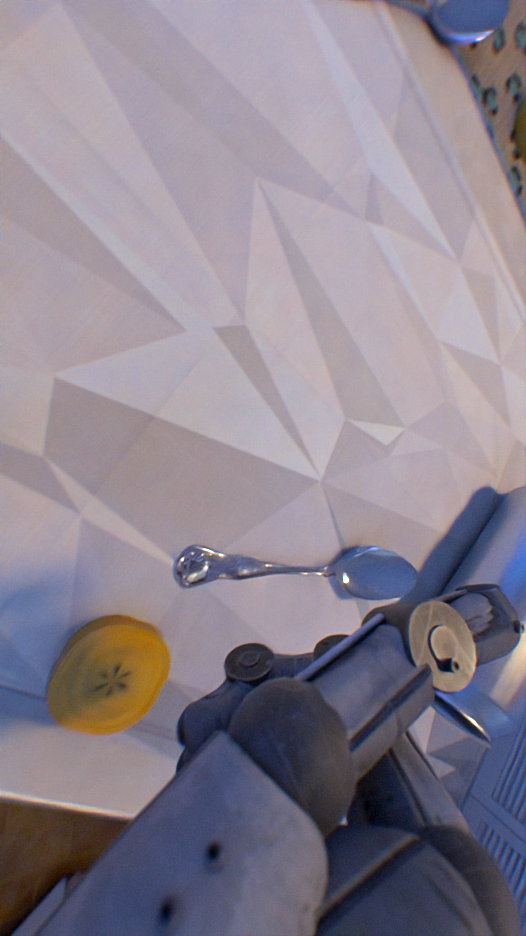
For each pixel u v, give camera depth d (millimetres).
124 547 144
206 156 145
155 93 134
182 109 139
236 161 152
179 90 138
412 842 50
